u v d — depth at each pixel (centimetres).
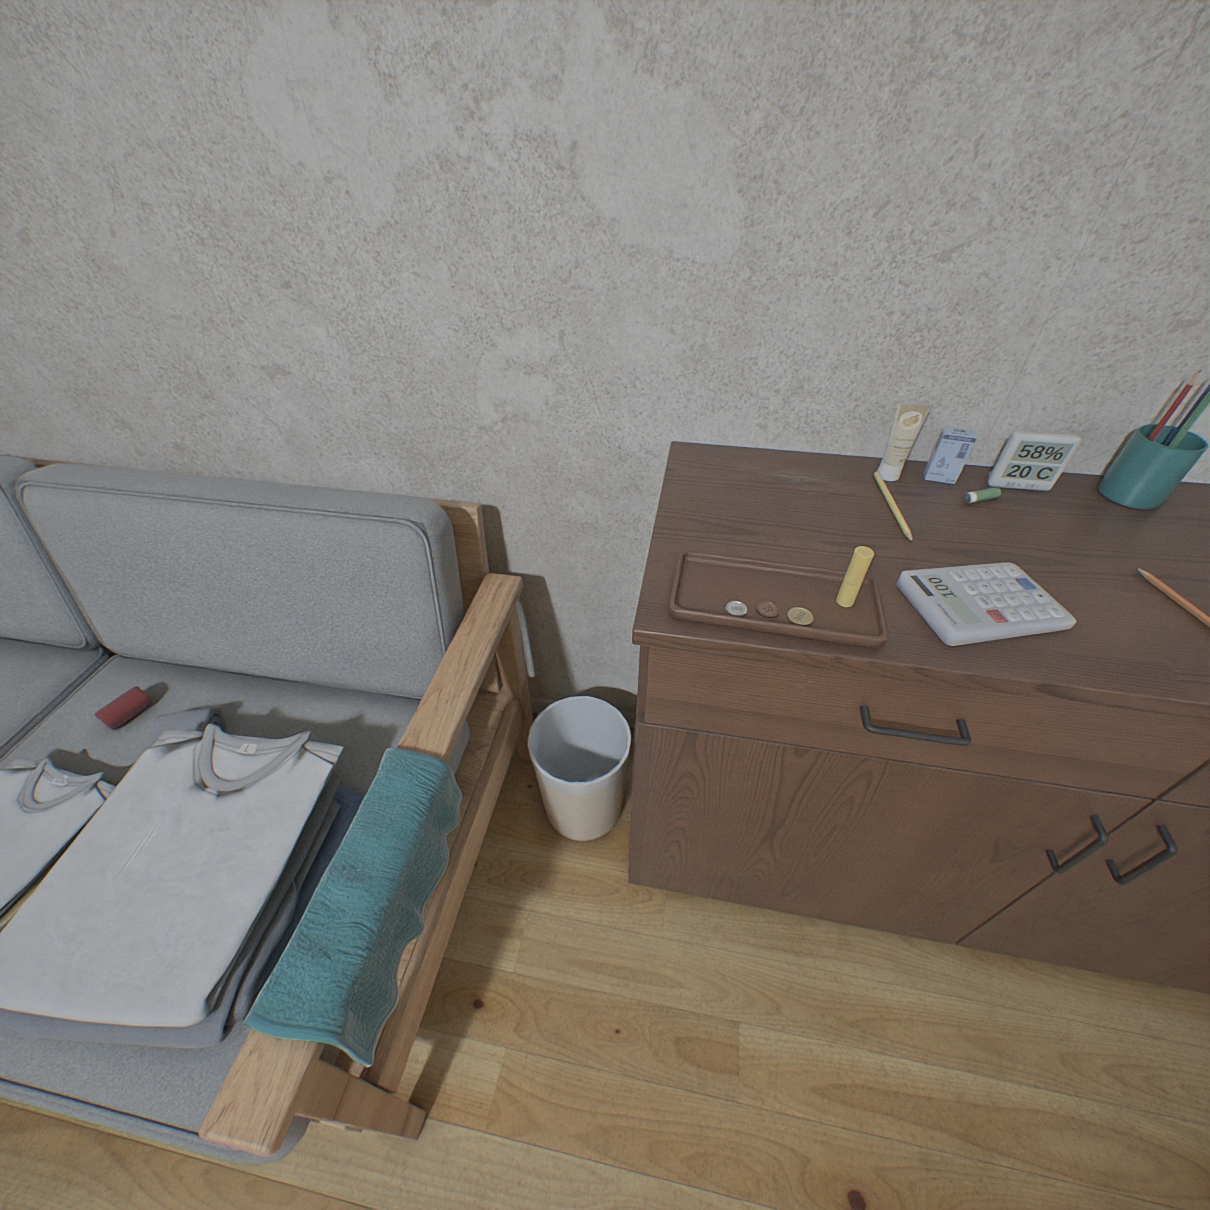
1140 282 64.9
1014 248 64.9
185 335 91.8
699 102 61.3
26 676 106.0
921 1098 92.0
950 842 78.0
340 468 104.7
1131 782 62.6
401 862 65.3
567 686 138.1
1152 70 53.9
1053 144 58.5
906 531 69.6
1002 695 57.1
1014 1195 84.1
